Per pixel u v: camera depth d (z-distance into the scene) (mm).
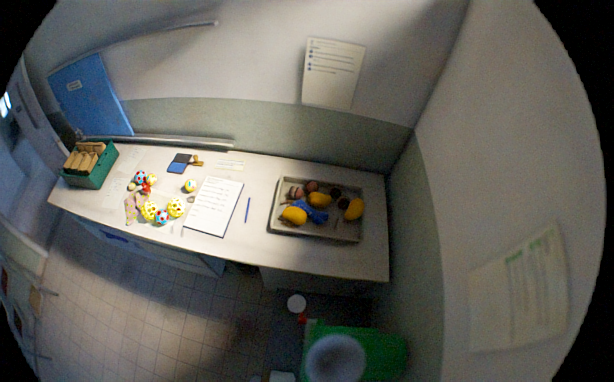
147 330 1419
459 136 579
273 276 1256
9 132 2321
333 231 1023
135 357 1269
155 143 1269
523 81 273
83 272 1554
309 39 674
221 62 792
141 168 1149
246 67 809
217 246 952
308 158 1231
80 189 1041
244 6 583
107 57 710
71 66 663
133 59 750
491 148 428
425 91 759
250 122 1065
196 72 836
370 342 621
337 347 529
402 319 755
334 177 1189
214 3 567
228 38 698
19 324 604
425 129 818
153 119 1091
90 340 1225
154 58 760
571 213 167
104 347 1236
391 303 890
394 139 1012
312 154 1200
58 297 1332
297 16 608
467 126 535
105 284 1549
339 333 614
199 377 1289
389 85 782
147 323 1450
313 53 720
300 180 1125
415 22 534
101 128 1119
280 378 719
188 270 1613
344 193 1135
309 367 462
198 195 1060
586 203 124
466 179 538
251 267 1535
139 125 1136
